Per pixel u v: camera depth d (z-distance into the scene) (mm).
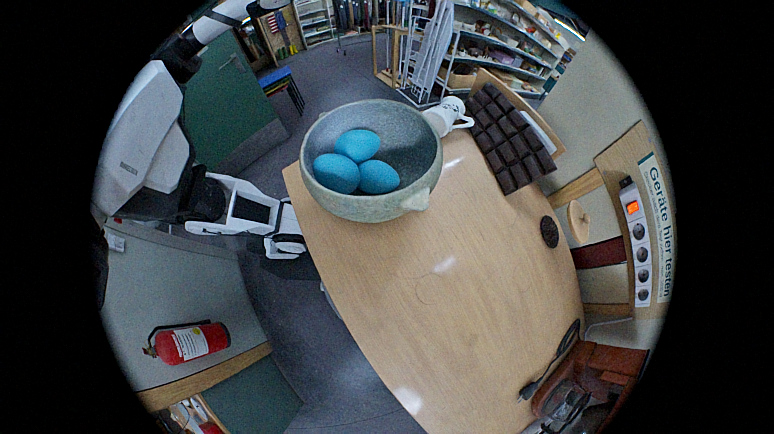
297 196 315
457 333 255
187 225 250
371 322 263
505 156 282
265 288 1094
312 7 1101
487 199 310
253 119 962
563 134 194
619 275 118
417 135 245
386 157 298
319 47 2231
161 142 75
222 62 331
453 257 286
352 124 252
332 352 996
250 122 966
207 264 761
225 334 539
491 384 222
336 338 1022
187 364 253
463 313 263
